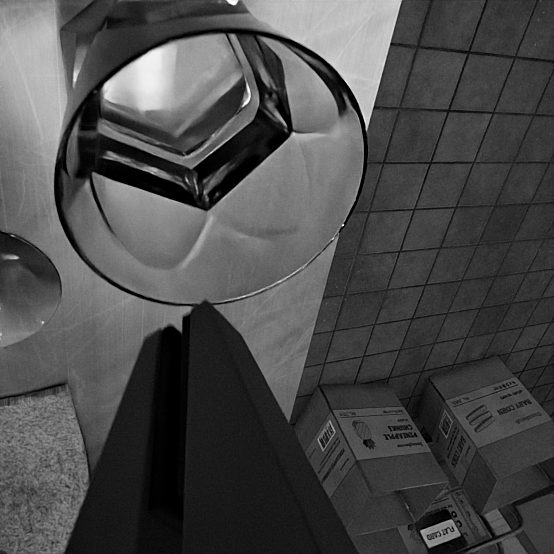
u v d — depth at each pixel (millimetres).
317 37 236
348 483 1748
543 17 1412
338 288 1706
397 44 1288
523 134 1634
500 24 1371
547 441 2031
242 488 54
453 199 1678
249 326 323
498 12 1348
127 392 78
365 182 1497
